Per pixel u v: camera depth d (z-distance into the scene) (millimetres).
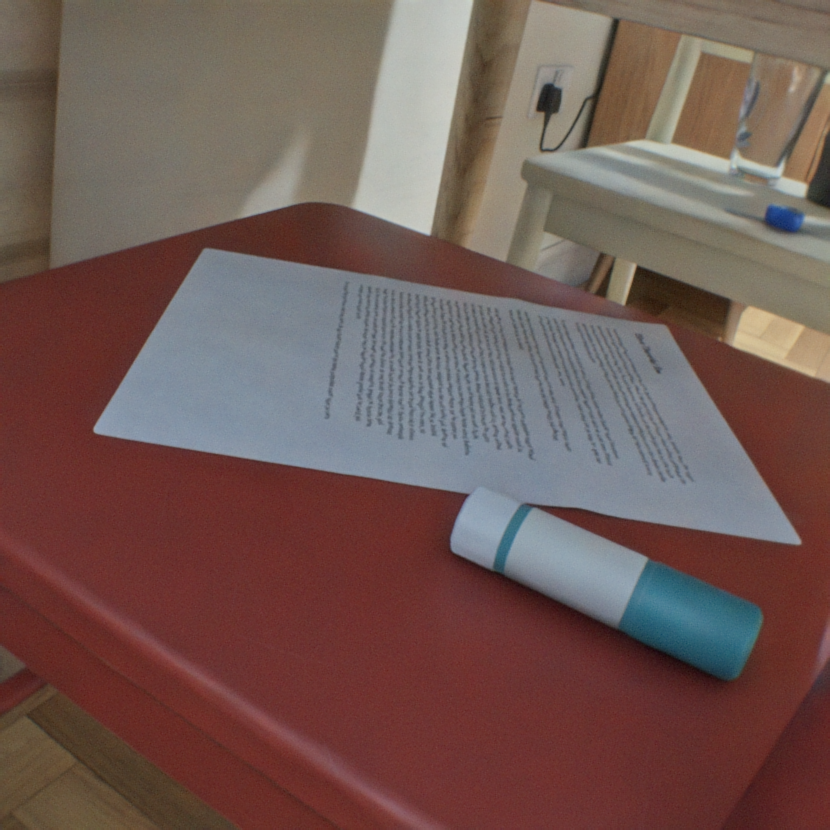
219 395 368
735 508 358
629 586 267
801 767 148
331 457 341
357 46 1006
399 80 1107
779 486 382
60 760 715
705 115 1562
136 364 380
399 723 232
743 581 315
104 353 385
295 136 978
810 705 150
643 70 1598
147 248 505
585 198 873
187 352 398
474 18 1039
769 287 822
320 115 1001
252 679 237
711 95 1546
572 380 442
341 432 359
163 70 782
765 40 299
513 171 1512
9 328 390
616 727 243
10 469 300
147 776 717
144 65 762
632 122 1638
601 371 458
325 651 251
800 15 290
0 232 563
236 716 230
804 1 288
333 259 540
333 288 496
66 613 258
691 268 860
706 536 337
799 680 272
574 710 246
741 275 834
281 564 281
